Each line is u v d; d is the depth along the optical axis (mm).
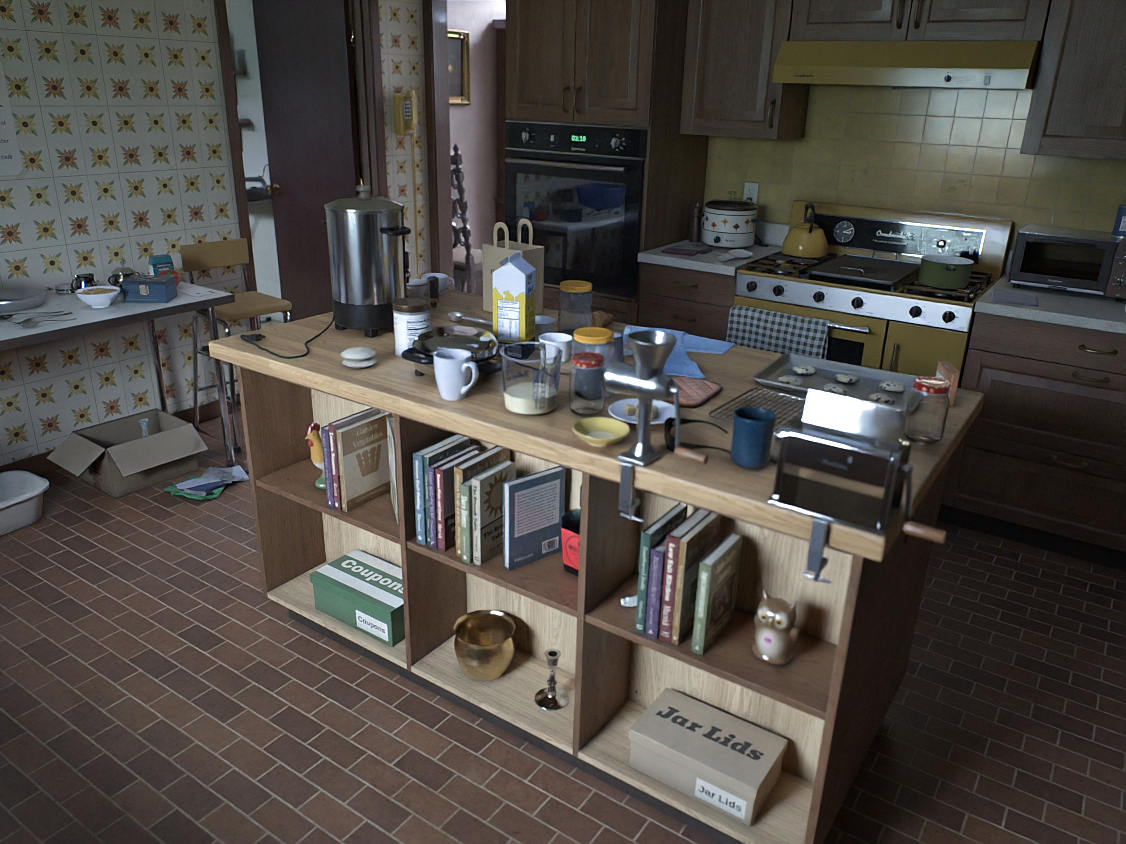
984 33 3031
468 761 2129
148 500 3385
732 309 3480
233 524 3223
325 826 1931
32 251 3360
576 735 1996
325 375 2060
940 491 2093
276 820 1943
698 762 1839
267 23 4913
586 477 1752
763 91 3529
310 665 2460
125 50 3481
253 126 5510
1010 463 3137
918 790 2081
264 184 5373
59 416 3591
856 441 1404
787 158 3859
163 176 3732
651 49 3449
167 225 3797
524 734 2195
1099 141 2933
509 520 1984
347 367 2120
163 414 3712
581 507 1783
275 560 2592
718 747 1881
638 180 3625
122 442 3645
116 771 2066
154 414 3731
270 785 2039
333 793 2021
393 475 2221
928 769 2147
